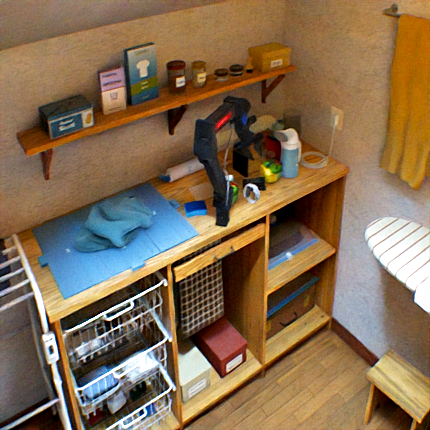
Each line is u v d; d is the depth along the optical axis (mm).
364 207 2436
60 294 1746
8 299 2154
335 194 2570
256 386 2584
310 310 2906
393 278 2371
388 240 1962
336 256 2681
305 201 2806
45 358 2377
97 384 2065
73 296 1735
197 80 2265
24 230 2089
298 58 2602
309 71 2552
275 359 2635
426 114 1873
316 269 2864
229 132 2543
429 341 2254
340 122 2434
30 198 2071
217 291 2398
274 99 2774
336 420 2391
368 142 2312
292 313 2794
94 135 2166
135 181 2378
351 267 2625
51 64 1945
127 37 2112
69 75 2006
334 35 2336
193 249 1973
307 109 2638
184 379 2376
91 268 1854
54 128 1861
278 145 2448
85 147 2157
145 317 2297
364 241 2492
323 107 2526
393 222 2065
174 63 2192
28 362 2323
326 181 2373
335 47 2350
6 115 1897
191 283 2266
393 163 2079
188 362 2462
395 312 2411
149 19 2148
